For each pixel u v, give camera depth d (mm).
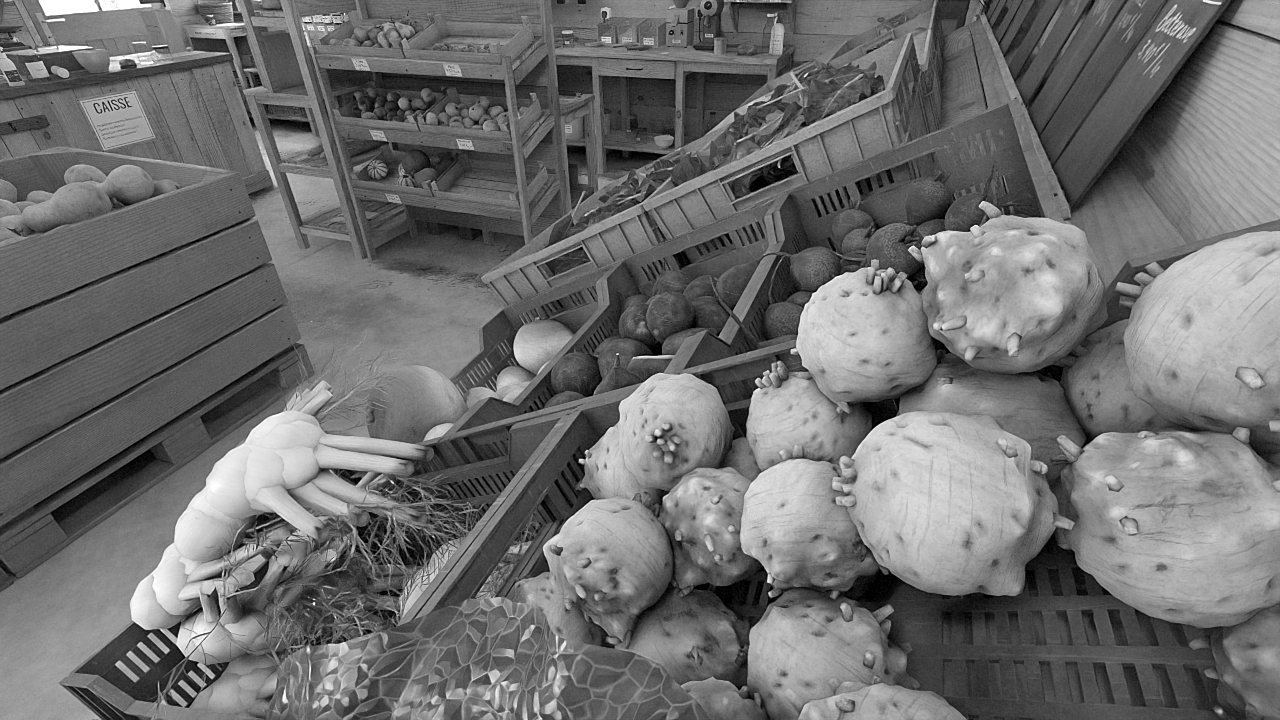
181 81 4051
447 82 3291
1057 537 386
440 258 3630
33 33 4905
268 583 607
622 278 1055
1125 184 812
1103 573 277
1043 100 1175
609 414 566
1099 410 337
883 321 360
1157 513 256
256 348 2385
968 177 813
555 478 527
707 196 983
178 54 4263
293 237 3926
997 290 321
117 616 1724
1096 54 994
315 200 4488
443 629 226
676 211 1016
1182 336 265
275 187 4737
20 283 1699
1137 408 324
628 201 1438
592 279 1115
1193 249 343
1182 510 252
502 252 3685
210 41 6105
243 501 548
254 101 3311
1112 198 797
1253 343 247
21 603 1766
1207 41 729
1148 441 268
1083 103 950
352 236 3561
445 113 3037
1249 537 242
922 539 288
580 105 3343
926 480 289
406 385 806
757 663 358
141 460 2243
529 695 194
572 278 1169
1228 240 277
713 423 441
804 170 909
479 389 990
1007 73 1547
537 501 503
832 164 891
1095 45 1015
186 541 608
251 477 546
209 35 5790
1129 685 337
